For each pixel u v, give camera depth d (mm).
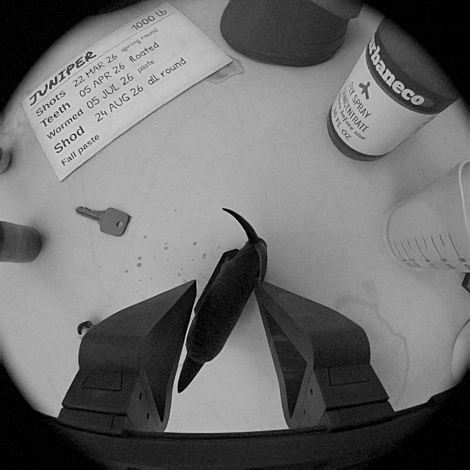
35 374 178
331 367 67
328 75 217
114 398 56
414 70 104
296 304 96
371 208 200
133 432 52
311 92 214
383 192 202
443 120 214
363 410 55
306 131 208
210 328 118
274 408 179
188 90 212
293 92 213
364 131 165
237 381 182
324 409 57
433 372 183
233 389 181
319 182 203
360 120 160
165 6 225
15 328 183
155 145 205
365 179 204
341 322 76
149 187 200
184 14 225
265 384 182
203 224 197
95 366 63
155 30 220
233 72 215
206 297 130
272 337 110
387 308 190
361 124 162
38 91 210
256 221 198
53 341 183
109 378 61
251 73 215
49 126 205
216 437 53
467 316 189
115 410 53
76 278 190
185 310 121
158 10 224
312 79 216
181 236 195
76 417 50
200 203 199
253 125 208
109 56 215
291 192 201
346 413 54
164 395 88
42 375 178
